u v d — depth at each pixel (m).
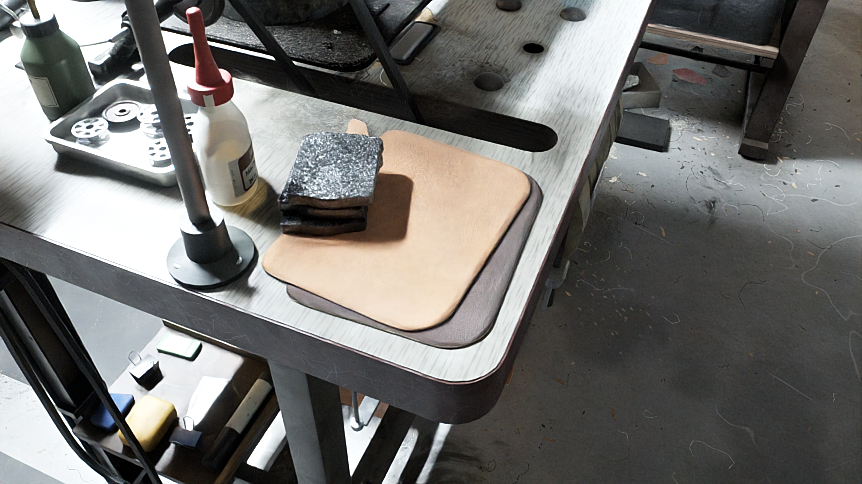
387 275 0.417
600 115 0.552
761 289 1.450
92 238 0.440
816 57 2.180
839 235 1.576
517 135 0.559
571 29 0.657
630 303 1.416
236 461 0.756
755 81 1.974
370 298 0.404
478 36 0.643
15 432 1.177
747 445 1.185
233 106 0.439
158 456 0.772
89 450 0.865
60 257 0.447
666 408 1.237
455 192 0.474
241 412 0.792
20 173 0.487
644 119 1.864
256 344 0.419
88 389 0.808
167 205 0.465
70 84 0.513
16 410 1.208
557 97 0.570
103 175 0.487
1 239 0.465
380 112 0.599
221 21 0.649
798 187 1.700
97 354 1.296
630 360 1.312
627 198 1.657
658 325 1.375
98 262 0.431
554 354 1.320
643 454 1.170
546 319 1.382
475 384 0.370
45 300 0.530
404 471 1.142
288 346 0.405
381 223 0.450
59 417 0.715
